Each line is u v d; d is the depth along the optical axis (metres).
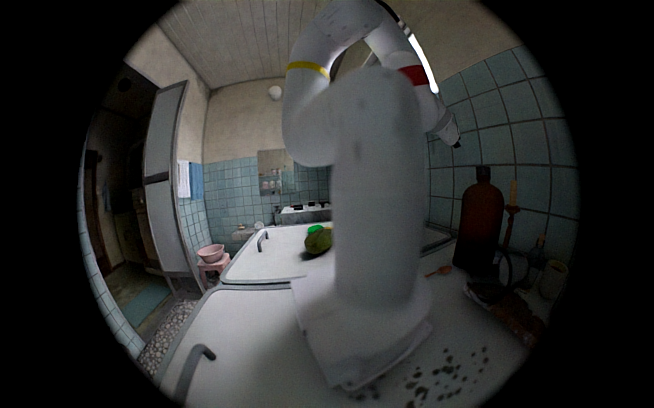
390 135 0.069
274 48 0.786
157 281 0.635
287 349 0.107
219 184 1.300
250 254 0.354
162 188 0.535
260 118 1.310
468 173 0.300
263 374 0.067
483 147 0.232
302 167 1.494
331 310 0.101
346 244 0.095
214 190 1.295
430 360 0.066
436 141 0.401
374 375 0.068
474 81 0.174
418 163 0.076
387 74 0.064
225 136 1.242
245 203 1.401
